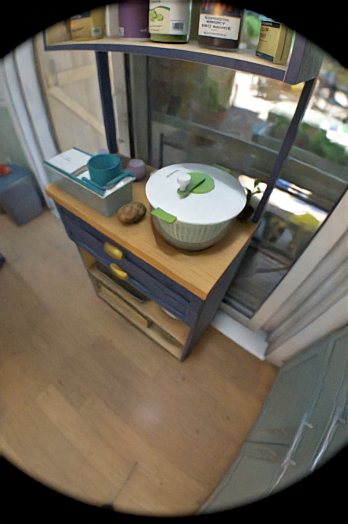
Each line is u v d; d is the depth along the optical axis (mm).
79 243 952
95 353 1286
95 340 1335
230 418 1100
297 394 815
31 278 1583
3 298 1469
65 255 1729
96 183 627
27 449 945
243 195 554
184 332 1017
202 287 550
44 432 1010
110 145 906
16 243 1786
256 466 709
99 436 1024
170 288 685
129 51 405
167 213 500
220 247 636
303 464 474
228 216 503
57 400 1114
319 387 683
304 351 1051
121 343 1331
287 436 662
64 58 1355
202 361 1287
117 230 661
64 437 1007
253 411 1122
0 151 2048
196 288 555
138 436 1036
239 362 1287
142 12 398
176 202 512
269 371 1255
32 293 1508
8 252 1723
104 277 1184
